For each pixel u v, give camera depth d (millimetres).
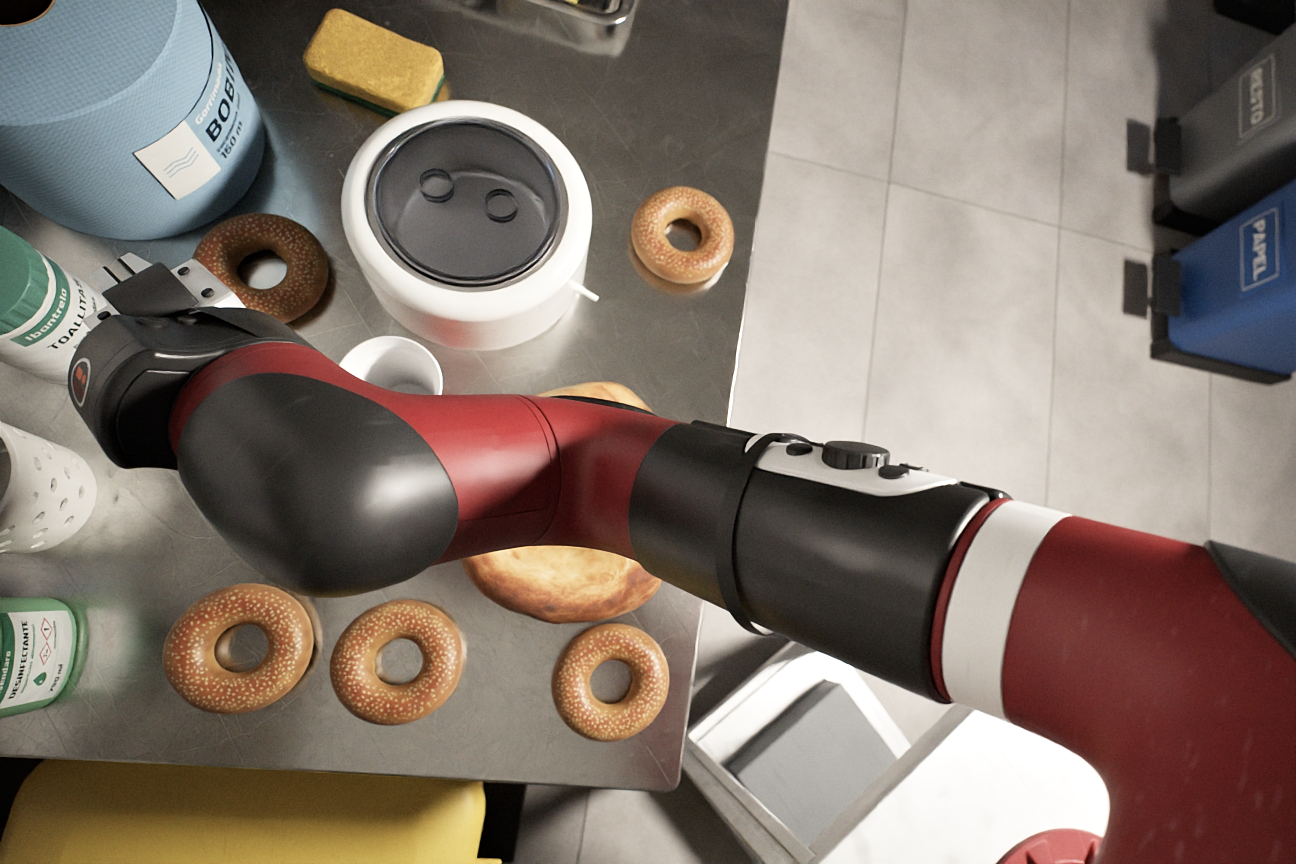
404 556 403
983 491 384
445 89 892
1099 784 913
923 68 2165
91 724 705
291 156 835
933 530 356
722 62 993
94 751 702
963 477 1976
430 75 854
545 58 931
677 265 893
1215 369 2213
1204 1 2509
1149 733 285
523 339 842
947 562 349
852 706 1546
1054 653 318
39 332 645
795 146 2015
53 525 684
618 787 812
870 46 2131
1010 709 337
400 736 767
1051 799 894
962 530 355
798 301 1940
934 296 2046
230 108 736
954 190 2121
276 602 732
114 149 651
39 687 663
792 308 1933
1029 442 2045
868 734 1545
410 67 849
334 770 748
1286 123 1847
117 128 634
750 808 1045
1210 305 1991
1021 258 2140
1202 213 2217
